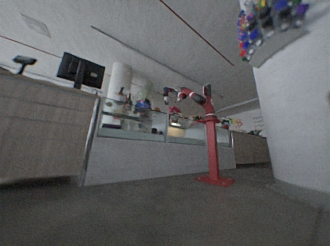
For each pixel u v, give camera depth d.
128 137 1.335
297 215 0.614
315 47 0.863
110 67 5.027
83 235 0.422
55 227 0.460
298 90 0.907
